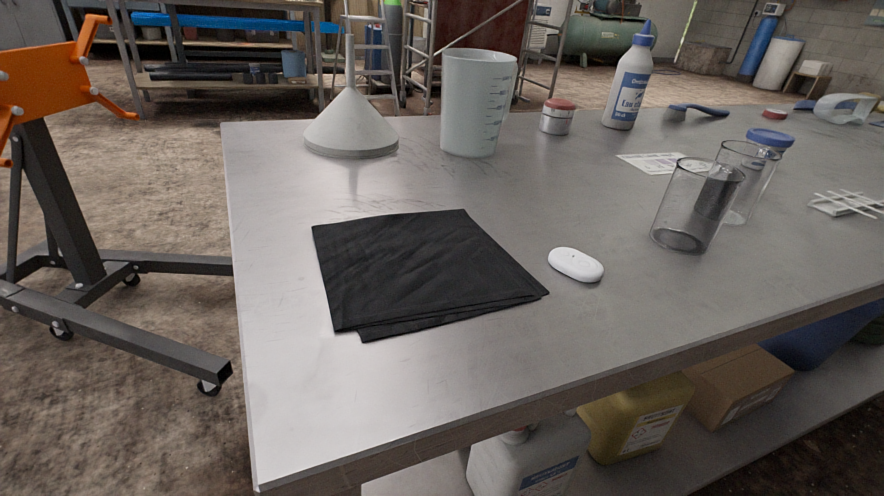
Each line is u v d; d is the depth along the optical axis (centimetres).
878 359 138.2
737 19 800.0
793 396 121.9
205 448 120.7
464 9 437.2
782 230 59.0
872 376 131.4
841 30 669.0
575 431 80.3
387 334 35.4
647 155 81.0
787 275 49.2
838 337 120.2
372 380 31.6
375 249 45.5
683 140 92.2
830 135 107.4
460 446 31.0
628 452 97.9
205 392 134.7
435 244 47.3
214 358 128.6
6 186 234.0
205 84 353.3
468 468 90.6
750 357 116.0
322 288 40.0
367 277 41.3
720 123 108.1
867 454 137.7
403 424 28.8
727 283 46.7
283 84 375.5
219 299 172.8
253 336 34.3
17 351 142.9
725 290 45.5
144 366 142.3
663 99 585.0
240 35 589.7
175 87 340.2
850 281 49.2
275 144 69.7
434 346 35.0
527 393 31.9
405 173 64.4
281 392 30.1
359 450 27.0
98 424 123.9
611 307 41.4
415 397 30.7
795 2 716.4
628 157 79.1
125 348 133.9
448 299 39.5
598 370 34.4
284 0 336.0
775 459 133.3
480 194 60.4
